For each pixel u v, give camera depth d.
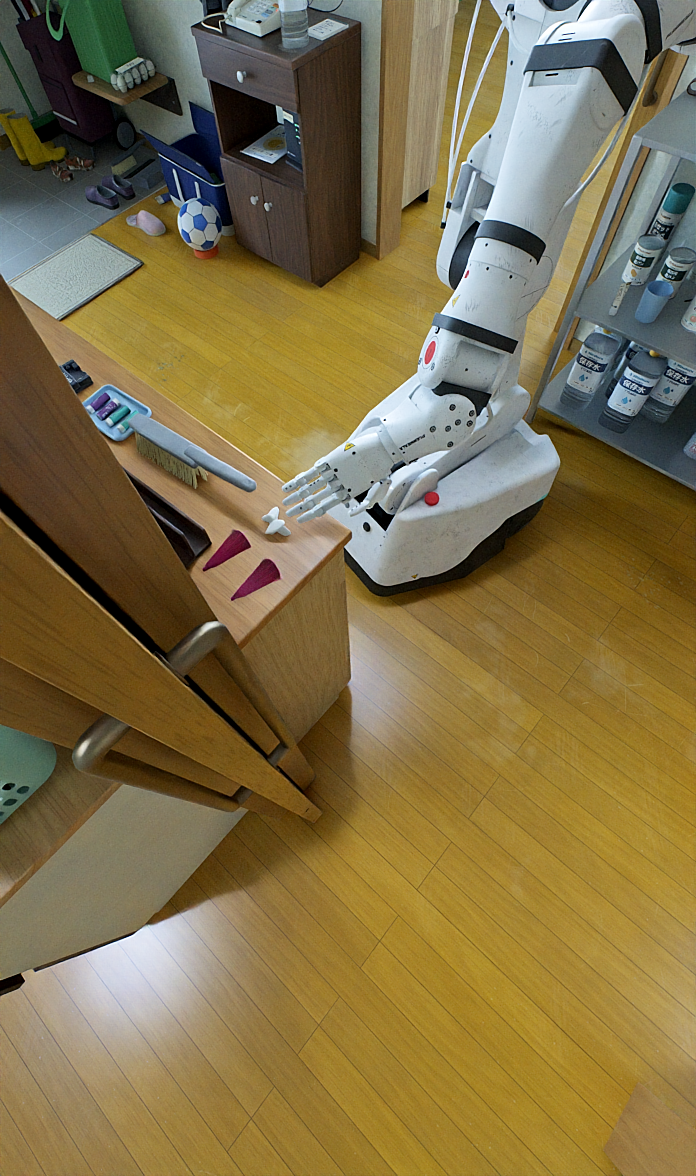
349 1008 1.255
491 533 1.567
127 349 2.323
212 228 2.441
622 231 1.745
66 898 0.806
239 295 2.443
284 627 0.885
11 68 2.890
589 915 1.310
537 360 2.155
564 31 0.545
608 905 1.317
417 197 2.694
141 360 2.286
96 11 2.308
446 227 1.066
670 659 1.581
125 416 0.972
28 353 0.209
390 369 2.179
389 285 2.415
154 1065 1.229
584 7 0.559
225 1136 1.167
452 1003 1.248
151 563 0.347
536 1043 1.208
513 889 1.343
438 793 1.453
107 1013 1.277
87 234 2.712
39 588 0.182
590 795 1.430
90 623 0.214
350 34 1.793
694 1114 1.141
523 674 1.586
